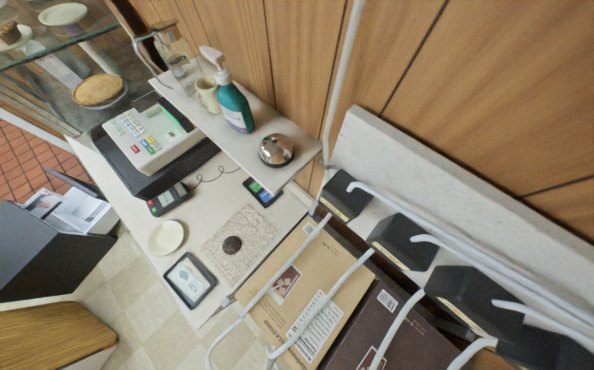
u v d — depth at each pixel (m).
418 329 0.436
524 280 0.209
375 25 0.201
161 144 0.756
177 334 1.335
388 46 0.206
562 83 0.142
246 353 1.294
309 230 0.534
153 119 0.815
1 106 1.099
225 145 0.425
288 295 0.462
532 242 0.203
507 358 0.295
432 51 0.182
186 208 0.818
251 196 0.848
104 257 1.551
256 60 0.391
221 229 0.776
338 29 0.231
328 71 0.284
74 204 1.623
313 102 0.357
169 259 0.726
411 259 0.297
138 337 1.324
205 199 0.838
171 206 0.791
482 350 0.443
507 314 0.265
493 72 0.163
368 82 0.251
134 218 0.795
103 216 1.484
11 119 1.149
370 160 0.296
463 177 0.215
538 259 0.212
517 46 0.145
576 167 0.168
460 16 0.155
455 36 0.165
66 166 1.929
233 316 1.386
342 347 0.419
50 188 1.818
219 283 0.692
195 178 0.884
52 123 0.720
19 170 1.900
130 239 1.618
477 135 0.205
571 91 0.142
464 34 0.160
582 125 0.149
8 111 1.126
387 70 0.224
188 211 0.812
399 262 0.329
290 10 0.258
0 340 0.924
